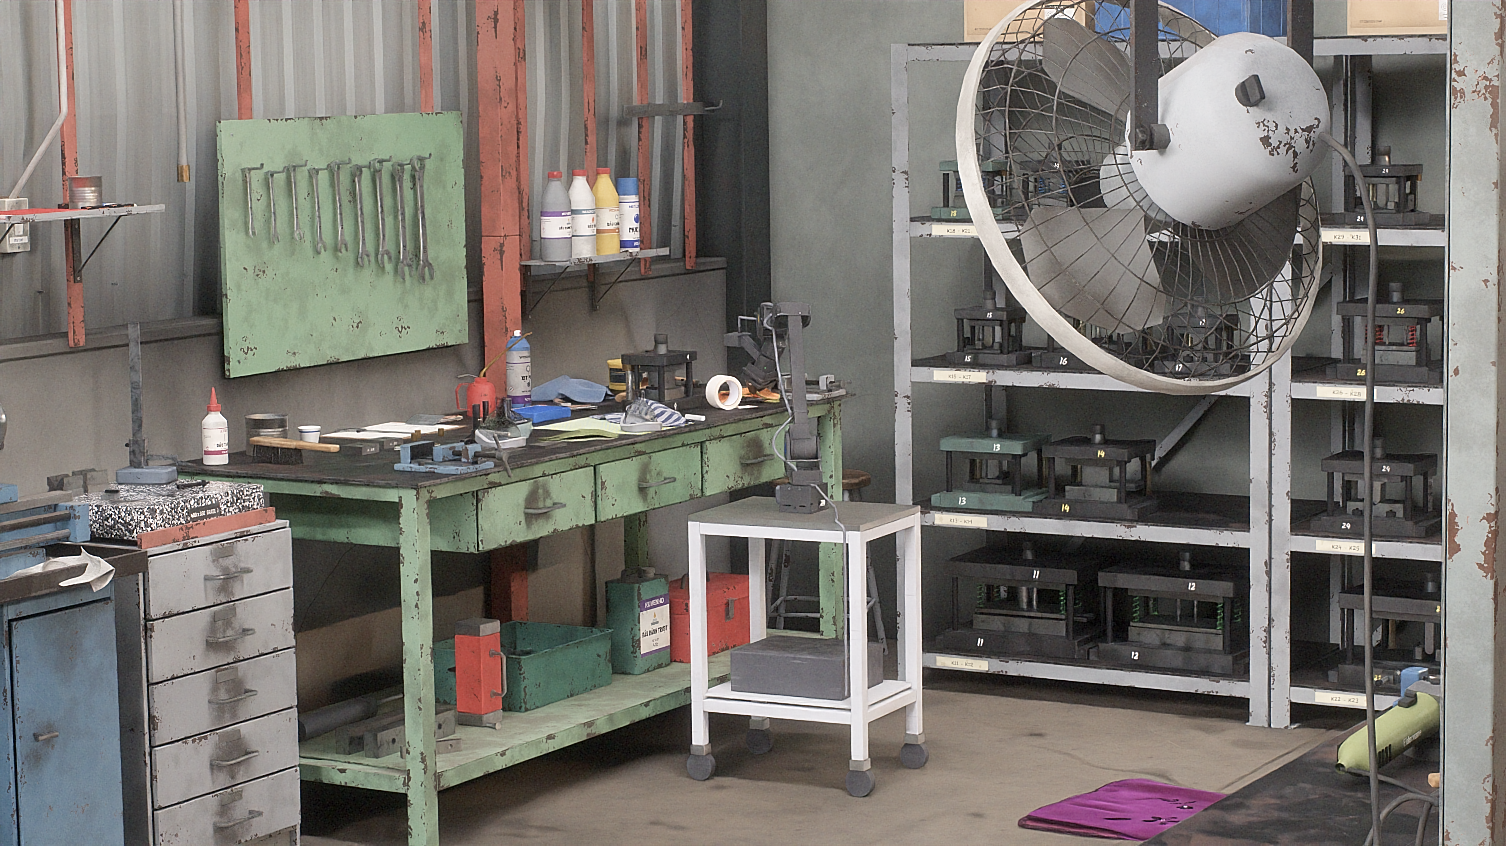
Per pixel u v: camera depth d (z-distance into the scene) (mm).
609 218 8806
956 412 9392
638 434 7766
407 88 8411
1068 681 8904
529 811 7472
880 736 8229
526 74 8894
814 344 9616
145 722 6648
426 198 8263
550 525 7442
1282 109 2776
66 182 7127
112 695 6480
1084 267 2874
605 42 9231
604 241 8811
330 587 8051
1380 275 8672
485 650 7559
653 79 9464
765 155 9604
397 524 7323
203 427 7302
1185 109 2788
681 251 9686
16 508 6351
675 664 8310
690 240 9436
